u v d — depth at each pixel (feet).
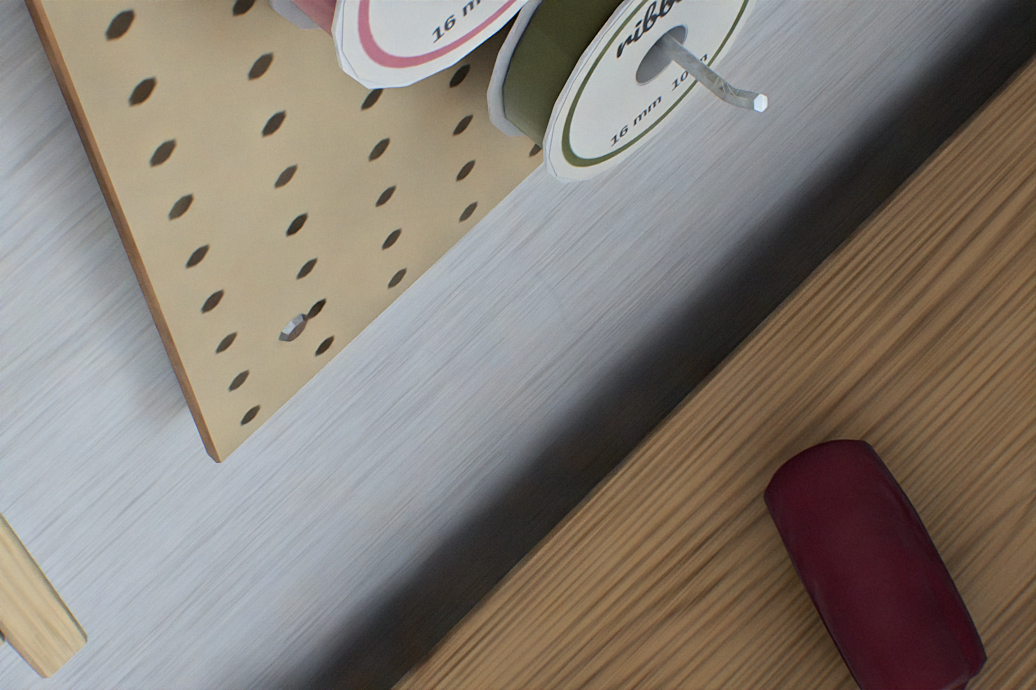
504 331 2.607
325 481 2.491
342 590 2.848
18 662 2.164
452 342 2.490
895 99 3.261
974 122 3.091
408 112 1.782
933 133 3.612
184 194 1.584
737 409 2.961
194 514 2.248
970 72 3.508
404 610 3.160
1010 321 2.998
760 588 2.884
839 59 2.886
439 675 2.850
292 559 2.598
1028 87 3.107
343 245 1.872
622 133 1.839
